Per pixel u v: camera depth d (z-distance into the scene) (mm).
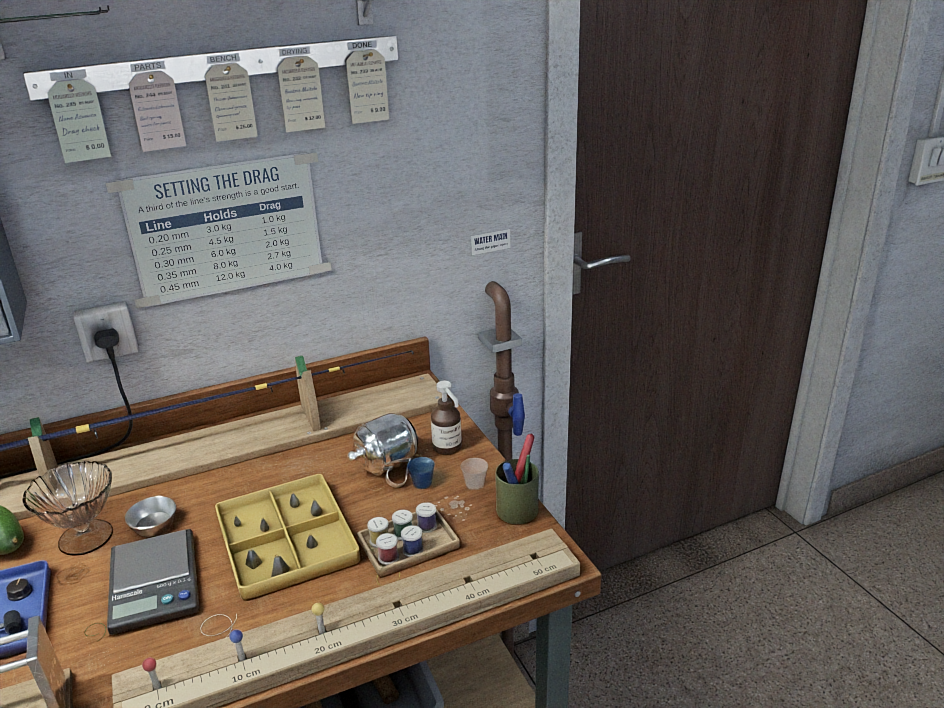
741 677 1955
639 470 2179
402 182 1414
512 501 1143
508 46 1387
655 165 1763
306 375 1332
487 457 1316
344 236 1412
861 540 2374
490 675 1400
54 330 1268
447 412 1298
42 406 1312
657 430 2140
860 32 1848
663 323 1980
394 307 1516
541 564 1055
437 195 1453
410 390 1482
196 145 1241
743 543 2387
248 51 1199
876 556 2311
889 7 1777
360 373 1523
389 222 1436
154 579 1051
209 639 986
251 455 1327
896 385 2349
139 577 1055
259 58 1210
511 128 1458
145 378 1368
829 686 1917
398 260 1477
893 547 2341
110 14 1114
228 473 1298
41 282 1229
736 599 2187
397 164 1395
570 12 1394
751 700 1893
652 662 2009
